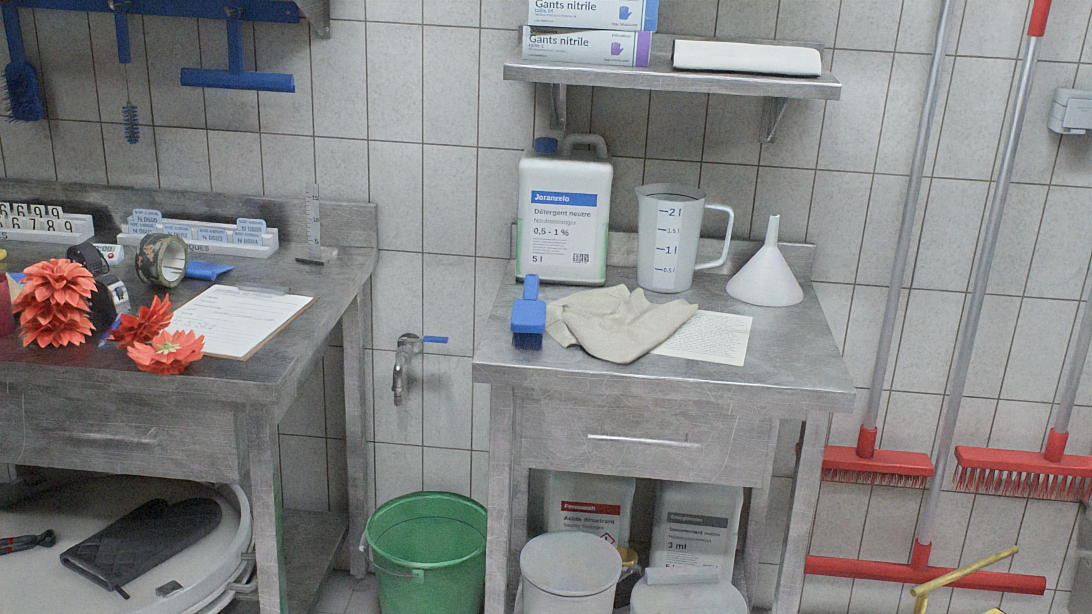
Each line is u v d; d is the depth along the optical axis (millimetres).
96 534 2285
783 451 2454
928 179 2180
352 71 2203
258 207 2314
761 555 2570
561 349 1873
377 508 2466
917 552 2443
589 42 1957
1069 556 2492
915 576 2471
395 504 2512
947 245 2230
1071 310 2260
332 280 2135
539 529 2600
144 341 1807
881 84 2115
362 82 2210
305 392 2511
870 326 2316
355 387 2409
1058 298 2252
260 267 2186
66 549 2283
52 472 2493
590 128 2203
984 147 2144
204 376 1712
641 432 1884
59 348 1785
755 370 1828
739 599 2170
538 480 2546
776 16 2083
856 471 2457
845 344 2337
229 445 1811
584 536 2223
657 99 2167
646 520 2561
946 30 1998
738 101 2154
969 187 2178
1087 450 2382
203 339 1739
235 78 2161
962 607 2574
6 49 2253
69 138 2318
